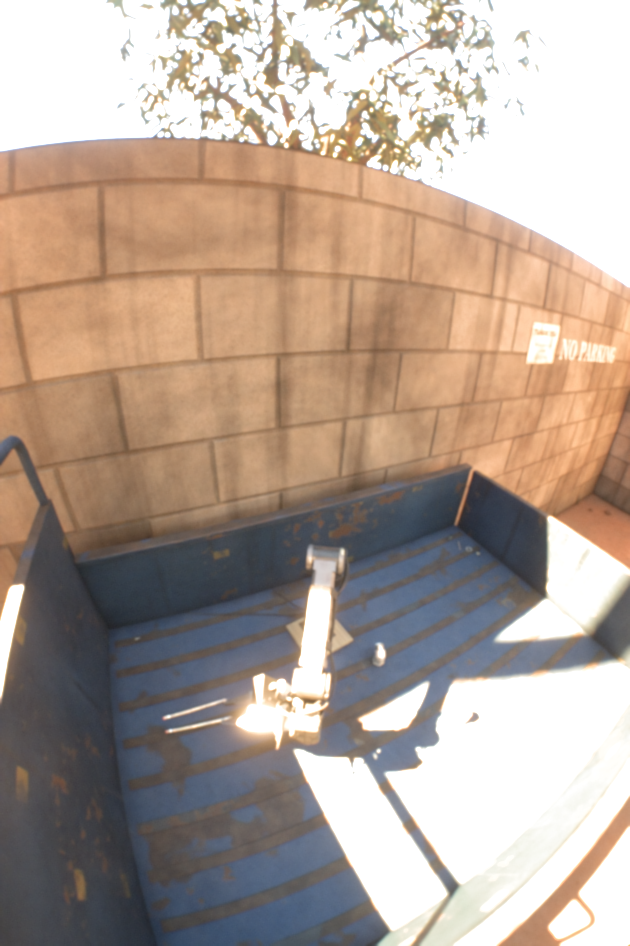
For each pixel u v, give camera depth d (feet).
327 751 2.285
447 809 1.774
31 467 2.168
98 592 2.945
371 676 2.926
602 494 9.294
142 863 1.351
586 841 0.839
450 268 3.543
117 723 2.318
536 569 3.783
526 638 3.155
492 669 2.876
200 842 1.568
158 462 3.145
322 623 2.156
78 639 2.264
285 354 3.235
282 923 1.098
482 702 2.580
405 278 3.371
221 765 2.128
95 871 0.929
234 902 1.204
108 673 2.703
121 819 1.544
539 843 1.108
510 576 4.039
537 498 7.316
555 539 3.501
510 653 3.015
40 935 0.379
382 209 2.918
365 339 3.510
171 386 2.894
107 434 2.818
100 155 1.809
